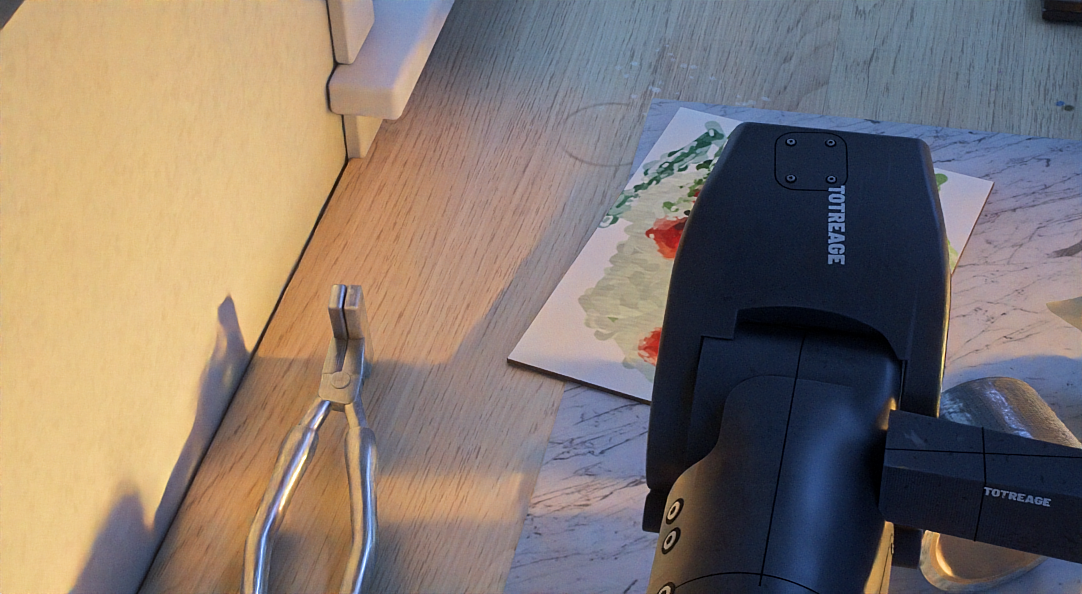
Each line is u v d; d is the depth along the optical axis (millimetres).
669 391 540
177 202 902
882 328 535
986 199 1100
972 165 1130
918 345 532
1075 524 491
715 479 506
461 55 1243
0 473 753
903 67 1213
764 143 576
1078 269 1055
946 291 537
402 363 1020
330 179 1138
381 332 1040
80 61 780
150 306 885
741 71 1216
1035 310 1031
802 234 551
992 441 501
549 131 1175
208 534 932
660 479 549
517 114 1190
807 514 491
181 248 915
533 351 1016
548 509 934
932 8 1264
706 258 551
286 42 1029
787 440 510
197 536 931
